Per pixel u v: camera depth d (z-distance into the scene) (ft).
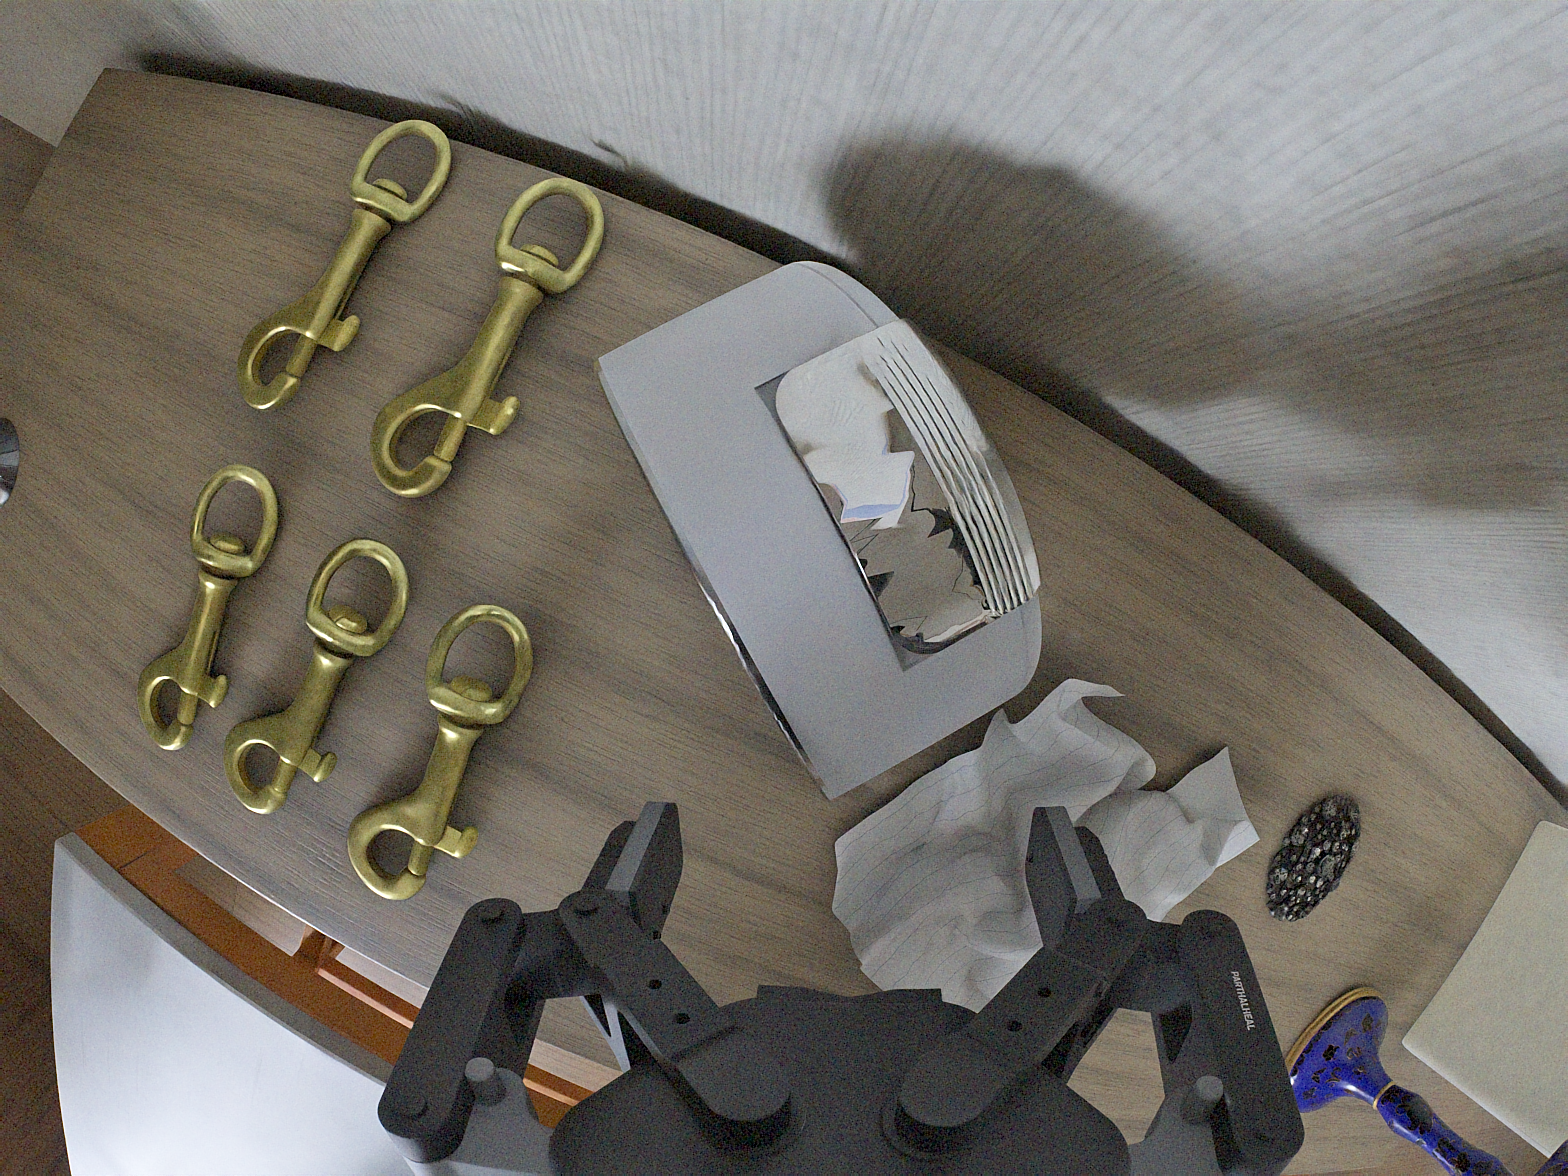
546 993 0.431
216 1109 0.788
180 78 0.572
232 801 0.651
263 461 0.629
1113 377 0.626
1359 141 0.221
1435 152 0.192
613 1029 0.388
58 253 0.575
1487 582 0.497
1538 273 0.198
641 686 0.674
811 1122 0.288
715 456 0.346
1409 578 0.616
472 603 0.657
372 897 0.670
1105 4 0.238
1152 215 0.377
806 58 0.380
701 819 0.687
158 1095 0.778
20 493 0.597
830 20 0.335
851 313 0.363
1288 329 0.398
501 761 0.669
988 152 0.401
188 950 0.780
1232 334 0.447
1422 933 0.792
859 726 0.382
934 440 0.340
